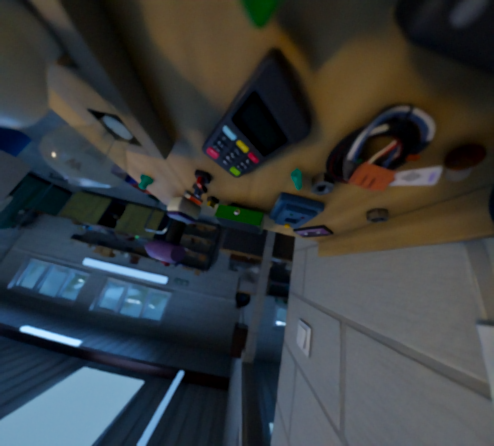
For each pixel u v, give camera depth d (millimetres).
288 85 89
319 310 404
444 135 107
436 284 174
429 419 147
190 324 3249
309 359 391
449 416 134
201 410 1806
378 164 143
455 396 134
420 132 110
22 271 3168
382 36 71
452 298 157
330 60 84
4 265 3082
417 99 91
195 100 125
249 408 925
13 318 2445
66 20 67
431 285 179
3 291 2918
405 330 194
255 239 1890
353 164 132
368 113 106
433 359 160
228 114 117
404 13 53
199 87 114
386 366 205
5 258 3133
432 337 165
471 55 50
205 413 1784
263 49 86
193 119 143
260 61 89
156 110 141
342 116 113
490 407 113
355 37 73
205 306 3416
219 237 4042
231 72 100
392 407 183
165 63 102
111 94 104
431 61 74
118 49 94
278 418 472
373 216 224
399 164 128
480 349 128
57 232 3500
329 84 95
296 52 84
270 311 3569
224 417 1782
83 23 73
